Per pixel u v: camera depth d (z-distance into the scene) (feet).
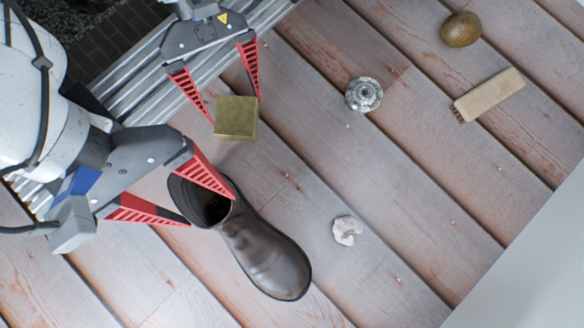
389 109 2.253
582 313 1.318
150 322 2.001
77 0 5.117
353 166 2.182
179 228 2.101
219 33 1.805
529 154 2.208
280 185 2.155
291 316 2.016
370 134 2.221
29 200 2.035
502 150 2.211
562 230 1.808
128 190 2.139
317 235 2.102
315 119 2.235
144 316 2.006
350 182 2.163
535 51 2.341
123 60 2.155
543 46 2.349
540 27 2.375
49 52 0.894
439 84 2.289
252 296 2.034
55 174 0.927
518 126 2.242
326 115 2.241
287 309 2.022
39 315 2.000
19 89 0.816
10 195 2.125
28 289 2.025
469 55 2.330
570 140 2.229
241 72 2.289
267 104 2.250
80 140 0.936
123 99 2.129
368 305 2.031
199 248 2.080
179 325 2.000
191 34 1.743
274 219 2.117
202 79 2.159
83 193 0.922
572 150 2.217
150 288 2.035
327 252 2.084
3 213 2.105
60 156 0.904
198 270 2.057
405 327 2.011
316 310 2.023
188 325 2.000
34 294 2.021
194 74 2.167
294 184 2.157
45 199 1.992
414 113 2.250
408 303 2.035
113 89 2.143
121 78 2.133
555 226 1.883
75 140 0.924
